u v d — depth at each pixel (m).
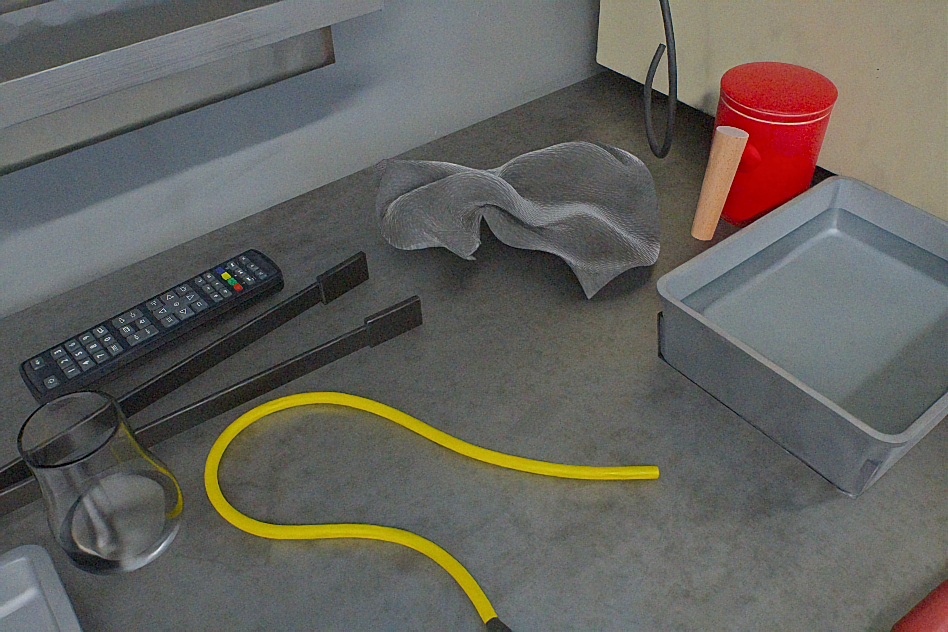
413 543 0.455
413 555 0.456
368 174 0.759
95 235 0.651
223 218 0.719
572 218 0.631
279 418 0.536
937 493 0.476
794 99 0.597
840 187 0.617
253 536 0.468
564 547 0.457
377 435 0.523
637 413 0.530
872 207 0.606
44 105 0.434
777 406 0.486
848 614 0.421
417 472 0.500
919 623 0.391
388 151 0.797
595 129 0.810
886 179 0.643
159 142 0.644
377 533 0.460
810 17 0.636
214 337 0.597
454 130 0.837
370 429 0.526
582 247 0.637
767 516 0.468
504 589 0.439
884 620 0.418
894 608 0.423
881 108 0.621
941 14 0.555
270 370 0.539
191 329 0.586
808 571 0.441
